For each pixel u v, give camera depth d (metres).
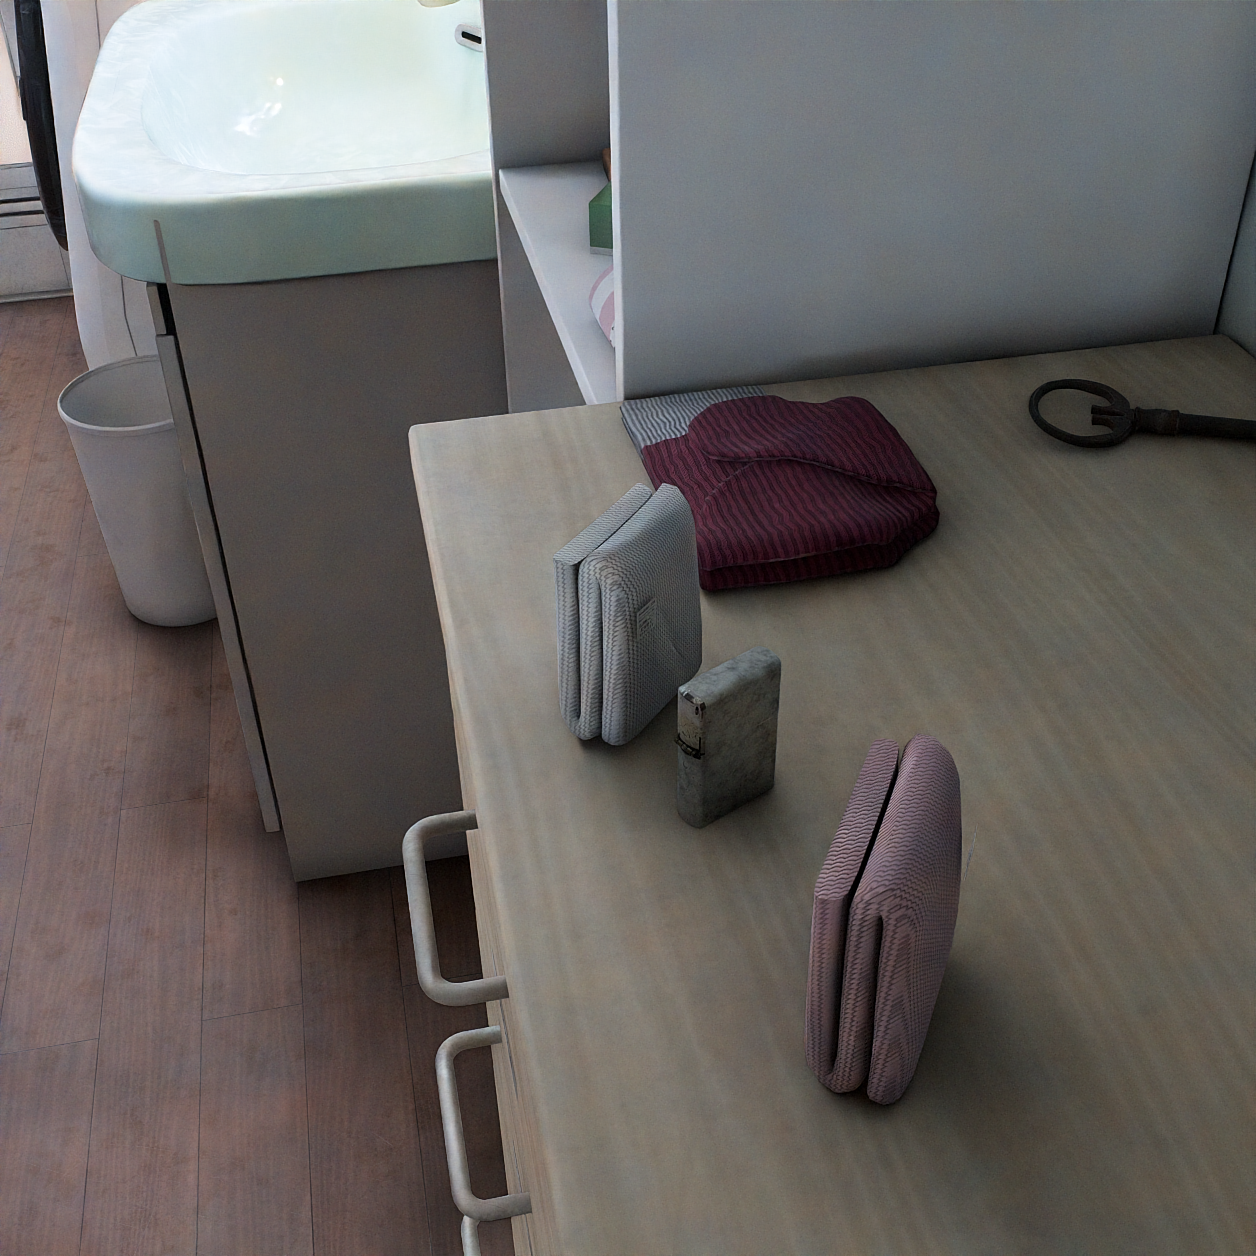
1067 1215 0.385
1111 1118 0.408
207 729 1.971
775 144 0.705
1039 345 0.803
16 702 2.023
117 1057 1.542
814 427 0.687
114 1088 1.511
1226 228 0.784
